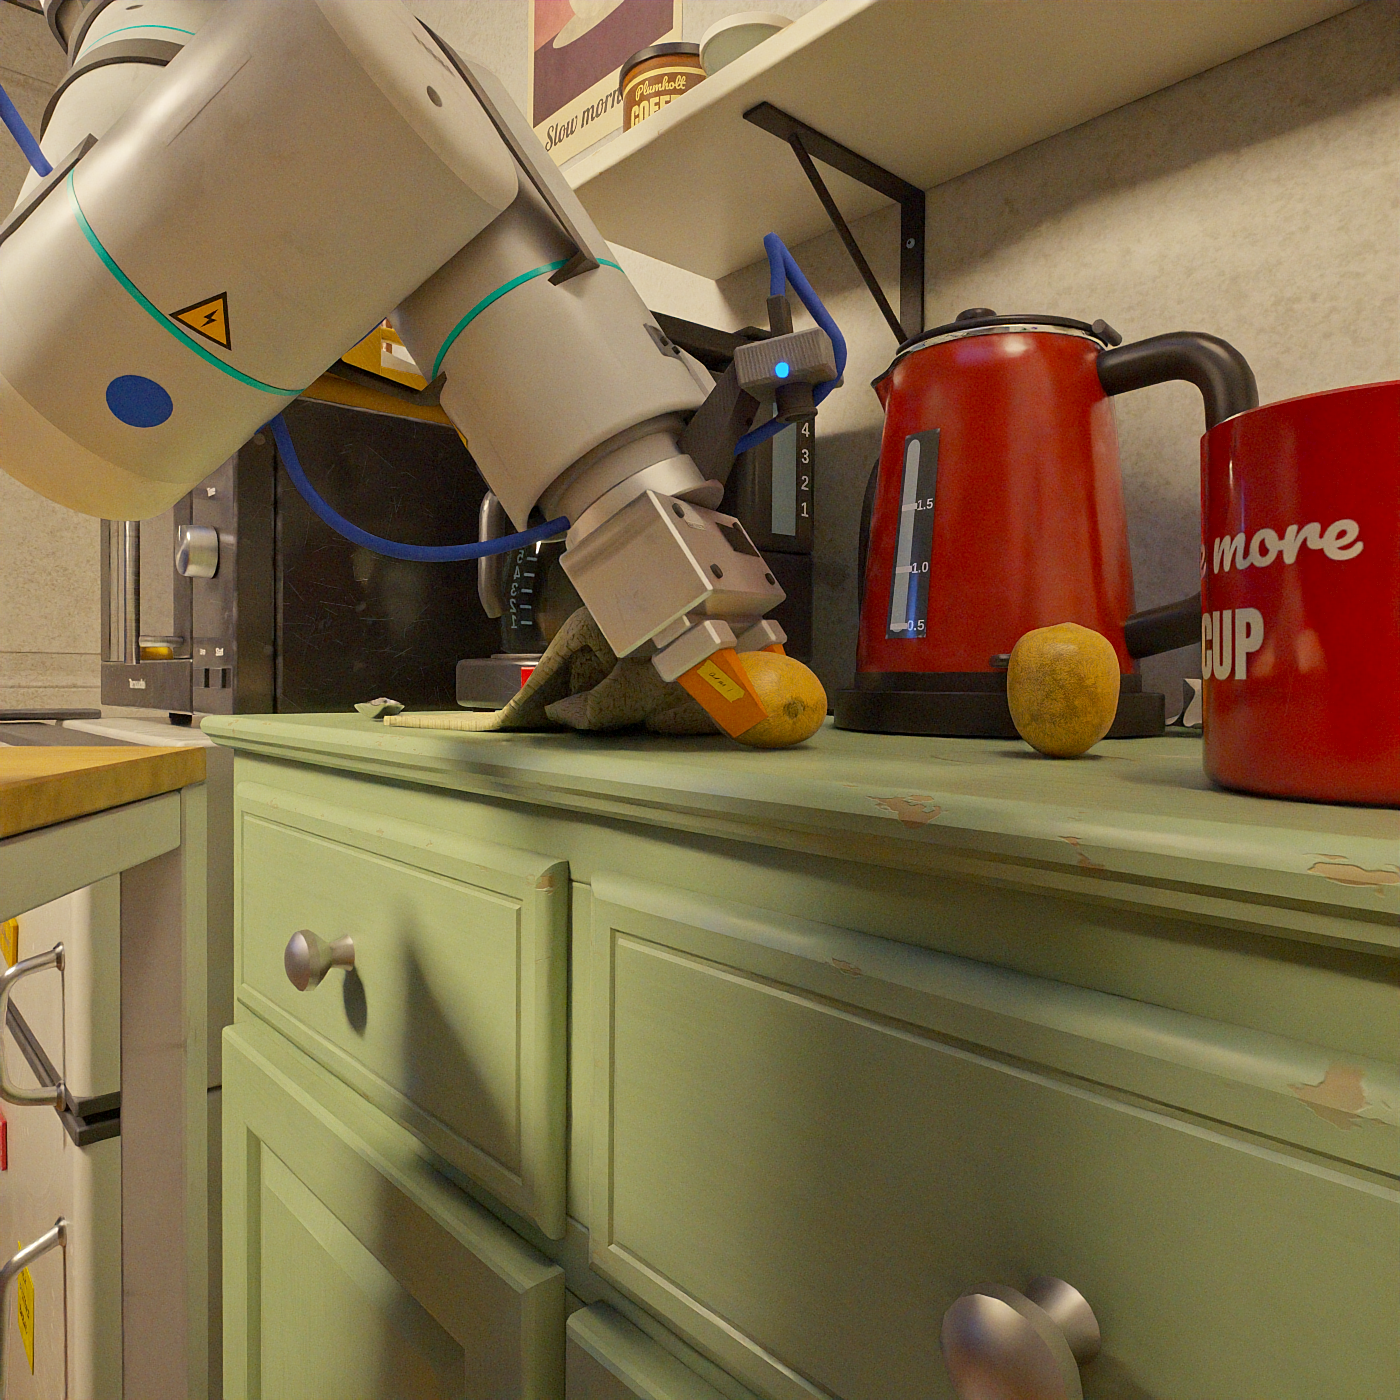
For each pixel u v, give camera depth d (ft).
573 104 3.877
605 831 1.232
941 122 2.338
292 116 0.996
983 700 1.597
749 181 2.624
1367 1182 0.606
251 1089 2.035
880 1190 0.877
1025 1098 0.772
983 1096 0.800
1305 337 1.999
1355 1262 0.607
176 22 1.544
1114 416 1.753
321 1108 1.784
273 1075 1.945
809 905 0.982
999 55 2.085
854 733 1.738
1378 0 1.902
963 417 1.686
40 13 5.601
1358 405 0.734
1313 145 1.986
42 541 5.636
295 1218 1.887
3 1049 2.243
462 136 1.047
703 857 1.098
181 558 2.546
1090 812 0.720
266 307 1.104
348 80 0.981
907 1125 0.855
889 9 1.945
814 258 2.967
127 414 1.147
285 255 1.068
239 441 1.279
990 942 0.833
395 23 1.024
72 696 5.741
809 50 2.074
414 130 1.014
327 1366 1.776
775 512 2.481
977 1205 0.804
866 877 0.930
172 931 1.413
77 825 1.113
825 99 2.250
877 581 1.804
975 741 1.536
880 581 1.793
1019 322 1.676
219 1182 2.430
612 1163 1.174
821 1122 0.927
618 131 3.674
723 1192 1.027
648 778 1.078
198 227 1.042
